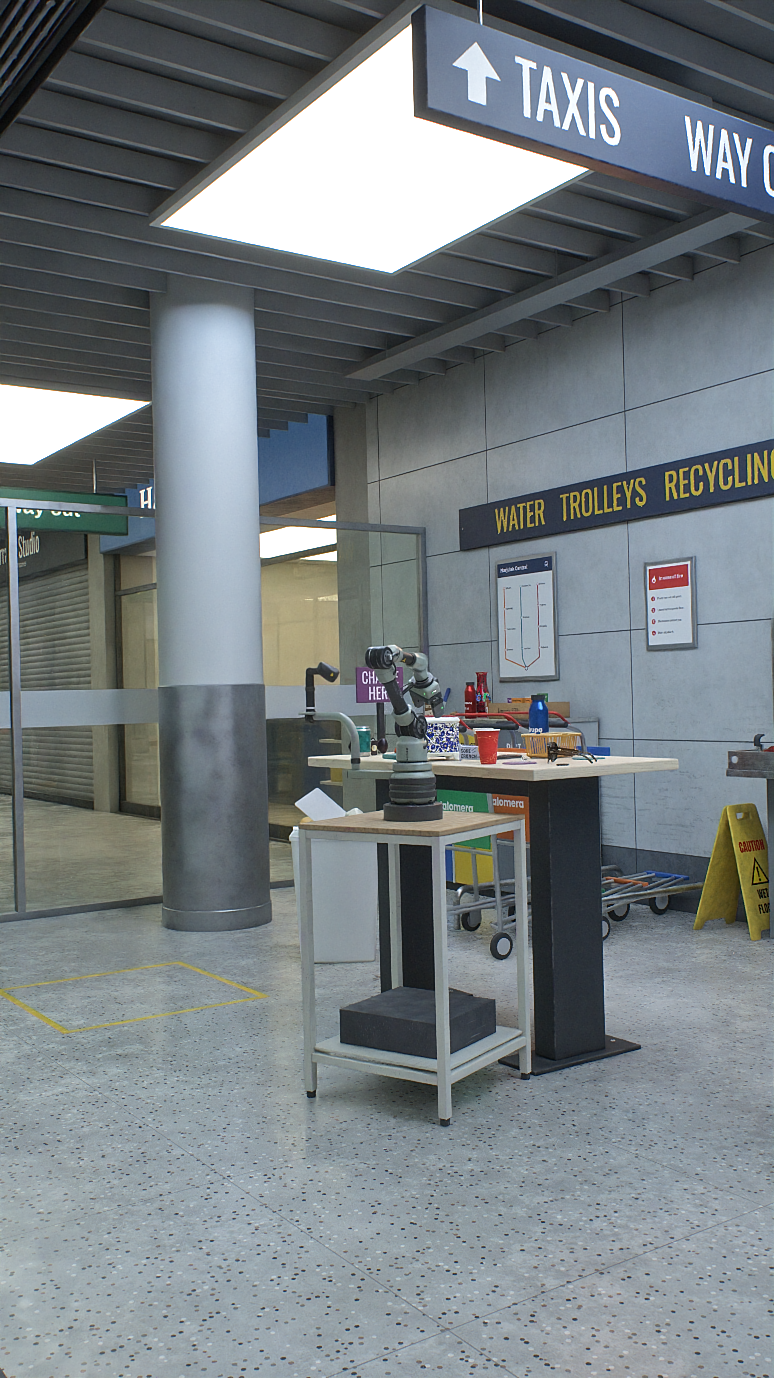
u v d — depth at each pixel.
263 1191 2.935
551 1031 3.868
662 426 6.503
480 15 3.148
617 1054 3.952
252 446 6.421
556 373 7.172
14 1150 3.245
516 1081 3.714
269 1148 3.214
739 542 6.099
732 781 6.165
